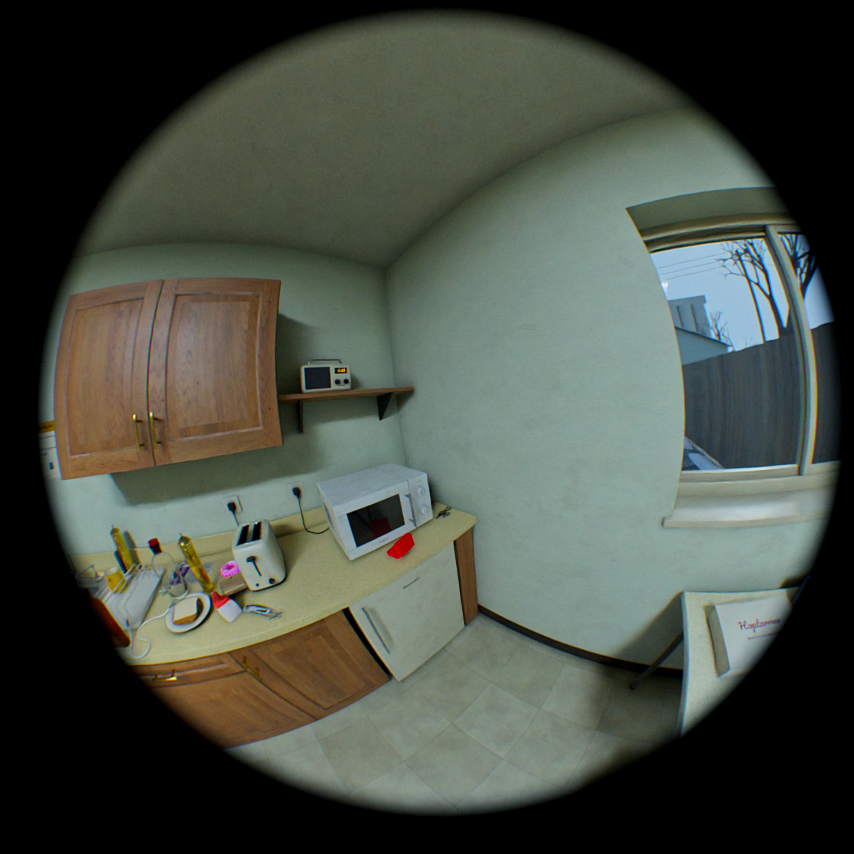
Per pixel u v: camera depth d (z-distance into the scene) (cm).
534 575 72.8
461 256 83.4
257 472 74.1
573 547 60.4
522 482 76.6
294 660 27.8
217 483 58.4
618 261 39.8
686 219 21.5
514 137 35.2
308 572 54.5
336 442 106.3
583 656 46.4
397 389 110.2
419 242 103.2
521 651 64.0
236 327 49.2
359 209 71.1
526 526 76.0
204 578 28.8
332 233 82.6
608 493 52.0
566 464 63.1
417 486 89.3
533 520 73.5
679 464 34.7
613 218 35.4
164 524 32.9
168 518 35.4
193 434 38.4
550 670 46.5
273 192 42.1
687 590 23.5
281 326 84.8
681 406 34.1
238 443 50.2
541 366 66.5
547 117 22.4
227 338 47.1
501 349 77.2
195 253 41.5
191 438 37.5
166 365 30.3
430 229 95.0
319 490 82.0
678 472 34.8
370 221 81.5
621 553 46.3
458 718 29.5
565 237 49.5
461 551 90.3
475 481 94.7
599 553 52.5
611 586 46.7
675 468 35.6
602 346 50.3
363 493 74.0
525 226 58.4
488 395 84.5
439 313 99.0
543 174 44.8
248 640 19.9
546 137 31.9
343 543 63.4
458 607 84.5
